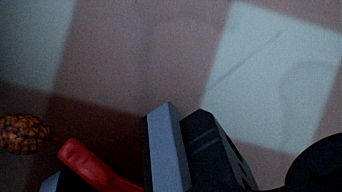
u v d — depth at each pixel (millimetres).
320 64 124
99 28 113
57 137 104
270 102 124
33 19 110
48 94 114
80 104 116
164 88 119
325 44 123
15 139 99
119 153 120
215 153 87
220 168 82
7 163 116
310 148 64
